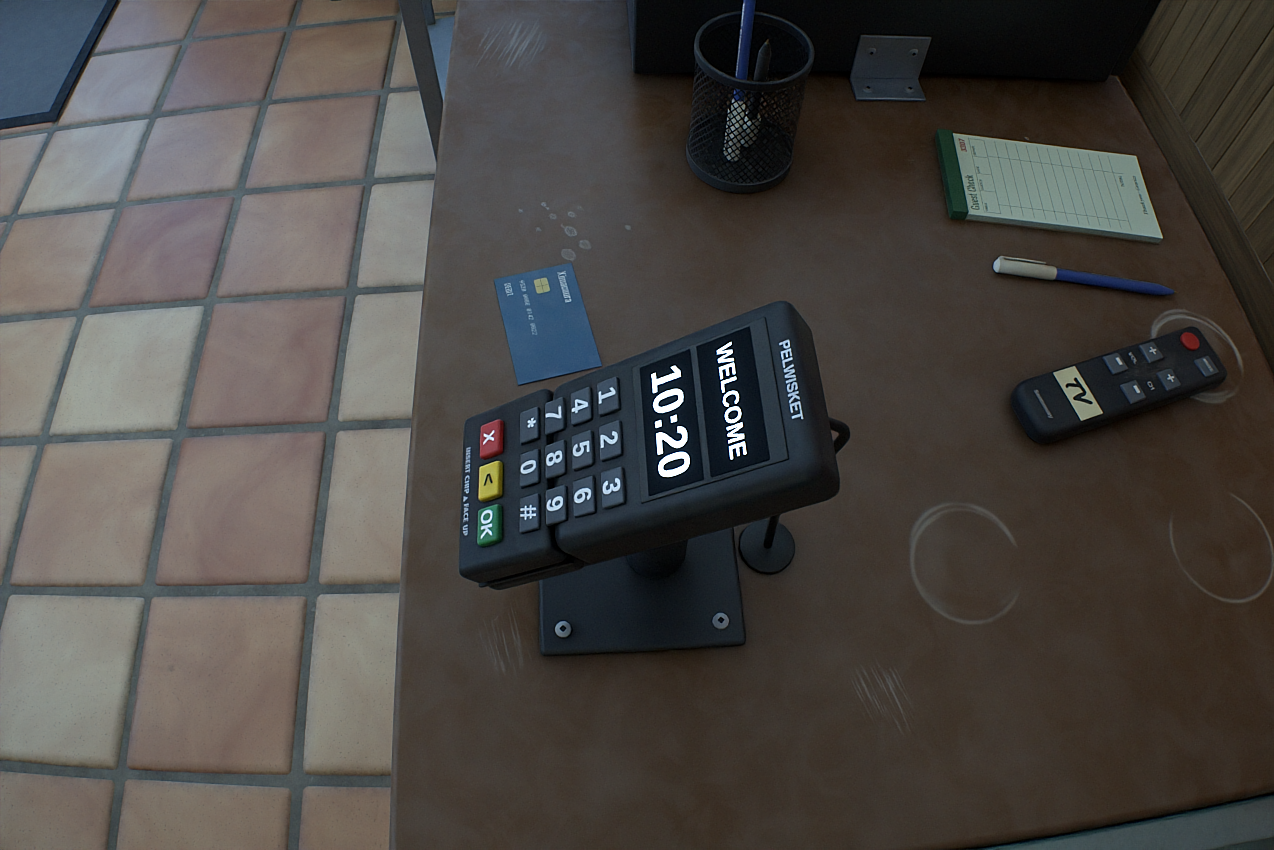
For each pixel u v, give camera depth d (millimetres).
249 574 1407
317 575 1411
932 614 447
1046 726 415
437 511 477
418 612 448
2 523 1443
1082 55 639
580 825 395
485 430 384
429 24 1806
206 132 1960
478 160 614
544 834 392
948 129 635
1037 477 487
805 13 607
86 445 1527
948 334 538
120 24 2219
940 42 631
